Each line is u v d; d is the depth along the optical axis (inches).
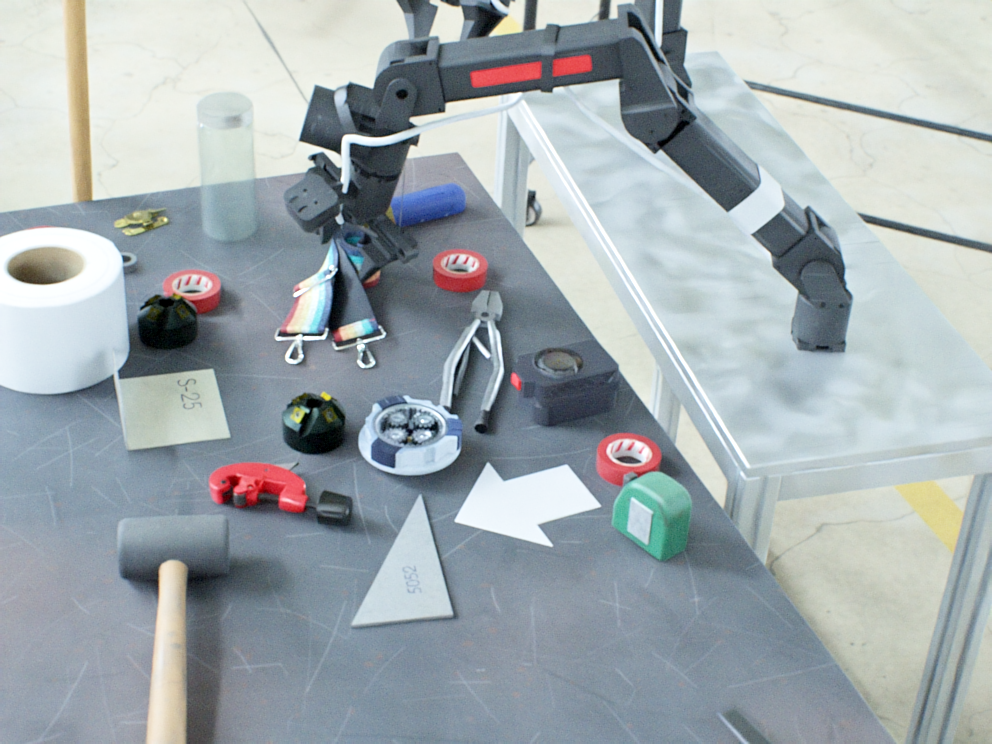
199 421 69.18
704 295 79.86
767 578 63.16
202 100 77.94
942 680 80.27
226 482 64.95
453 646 59.55
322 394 68.46
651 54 68.98
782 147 92.25
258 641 59.31
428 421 67.58
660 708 57.62
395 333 75.05
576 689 58.15
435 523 64.82
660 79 68.80
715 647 60.10
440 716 56.87
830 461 70.52
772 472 70.03
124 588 61.16
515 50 69.18
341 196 72.85
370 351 73.85
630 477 64.02
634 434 68.63
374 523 64.66
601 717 57.16
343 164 71.91
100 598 60.68
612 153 90.81
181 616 58.49
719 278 81.13
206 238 80.77
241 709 56.71
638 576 62.93
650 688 58.35
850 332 77.88
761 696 58.28
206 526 60.76
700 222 85.33
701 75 99.05
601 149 91.11
